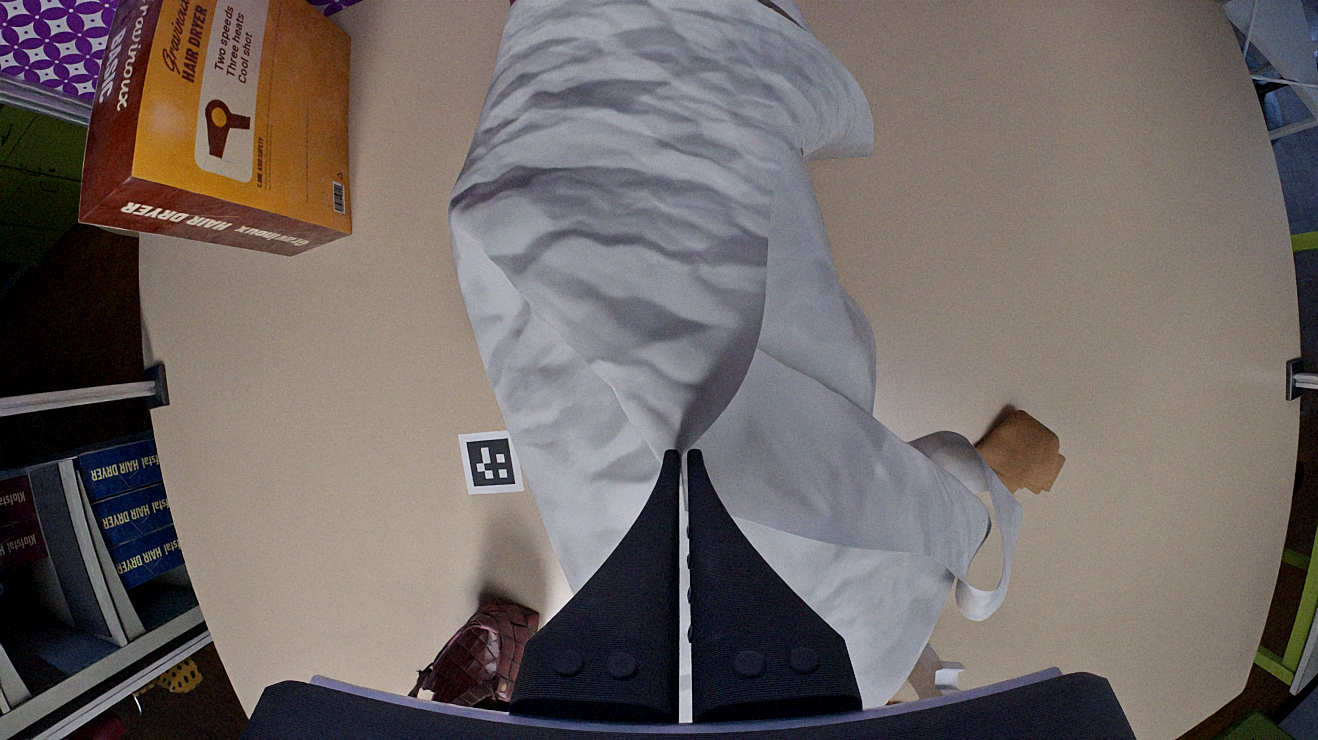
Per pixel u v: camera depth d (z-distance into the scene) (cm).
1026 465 40.8
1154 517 44.5
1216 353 42.3
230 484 51.8
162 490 80.2
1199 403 43.0
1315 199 104.7
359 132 47.3
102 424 149.9
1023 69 42.1
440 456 49.1
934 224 44.4
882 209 44.7
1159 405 43.6
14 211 95.4
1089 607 45.9
